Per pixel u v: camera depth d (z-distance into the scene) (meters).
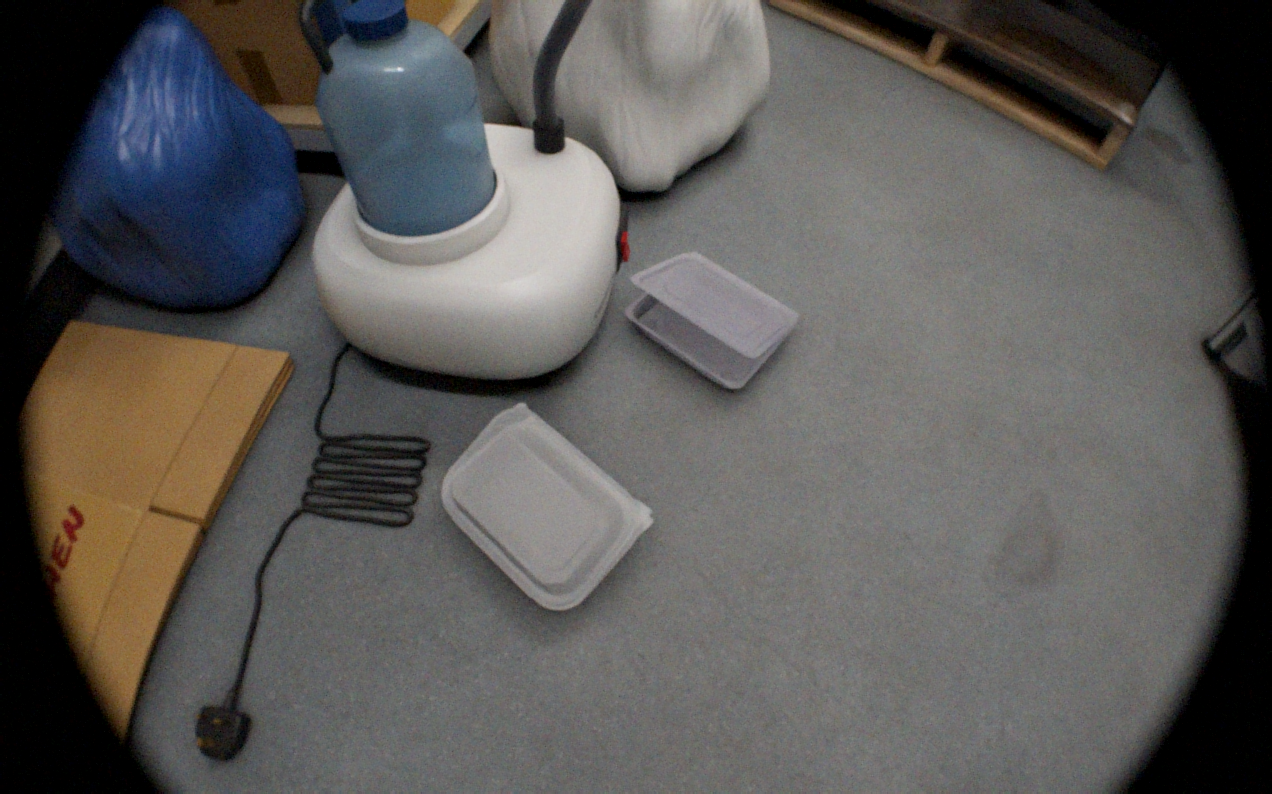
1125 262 0.876
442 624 0.535
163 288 0.665
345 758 0.465
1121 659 0.530
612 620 0.545
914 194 0.928
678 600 0.558
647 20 0.663
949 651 0.538
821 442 0.662
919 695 0.515
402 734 0.480
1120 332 0.786
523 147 0.647
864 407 0.691
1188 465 0.663
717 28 0.728
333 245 0.551
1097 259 0.874
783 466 0.643
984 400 0.705
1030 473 0.650
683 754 0.484
